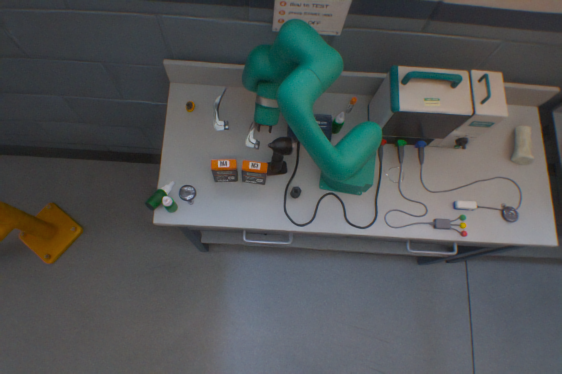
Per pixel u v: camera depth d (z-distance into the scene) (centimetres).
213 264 193.6
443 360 185.8
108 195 201.0
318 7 92.7
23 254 191.5
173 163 116.3
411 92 100.4
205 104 121.9
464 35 100.4
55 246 189.8
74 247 193.3
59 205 198.6
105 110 150.1
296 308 189.5
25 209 197.4
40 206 198.1
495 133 122.9
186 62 114.1
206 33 104.6
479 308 192.9
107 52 114.8
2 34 108.2
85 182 202.3
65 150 193.3
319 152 85.8
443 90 100.9
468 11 91.8
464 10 91.6
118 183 202.9
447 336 188.8
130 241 195.1
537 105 125.0
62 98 143.0
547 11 90.0
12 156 204.6
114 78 128.3
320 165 89.2
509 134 123.0
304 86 80.3
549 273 198.8
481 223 114.9
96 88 135.0
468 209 114.9
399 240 126.5
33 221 170.2
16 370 177.4
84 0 94.6
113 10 98.2
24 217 163.2
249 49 110.0
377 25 98.4
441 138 113.8
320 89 82.5
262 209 113.5
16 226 160.4
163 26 103.1
